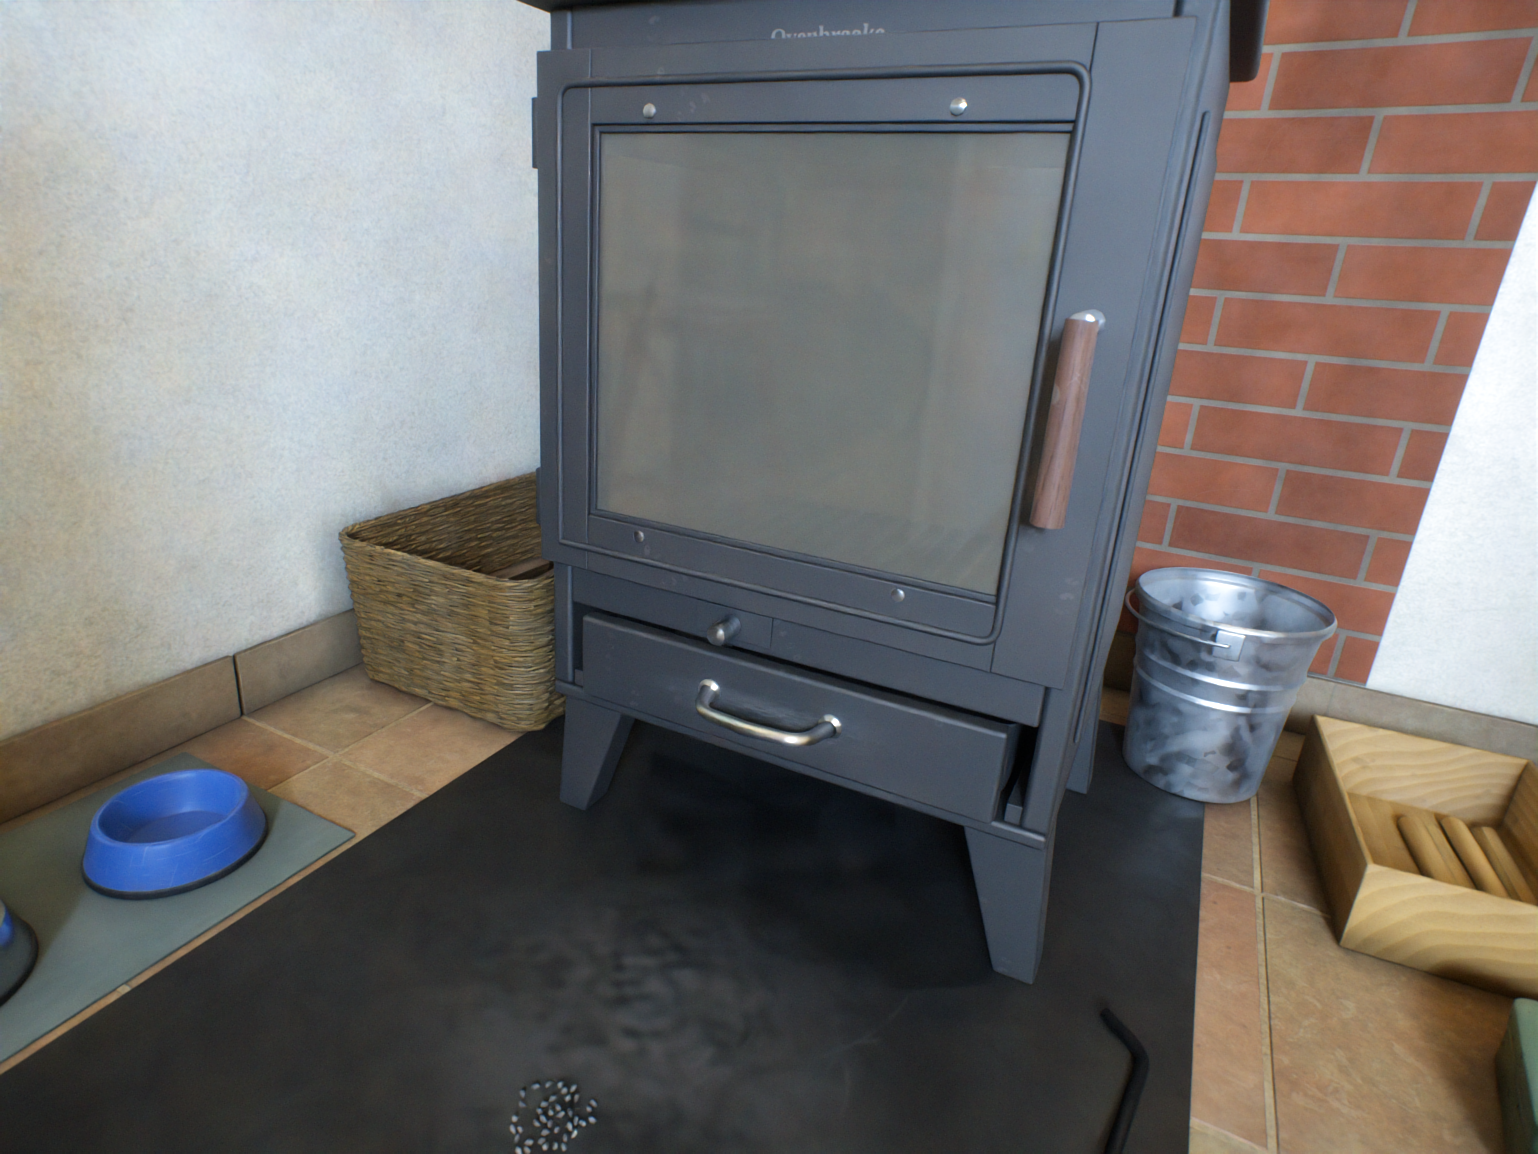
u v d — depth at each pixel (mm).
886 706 690
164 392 914
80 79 797
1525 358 968
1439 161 957
